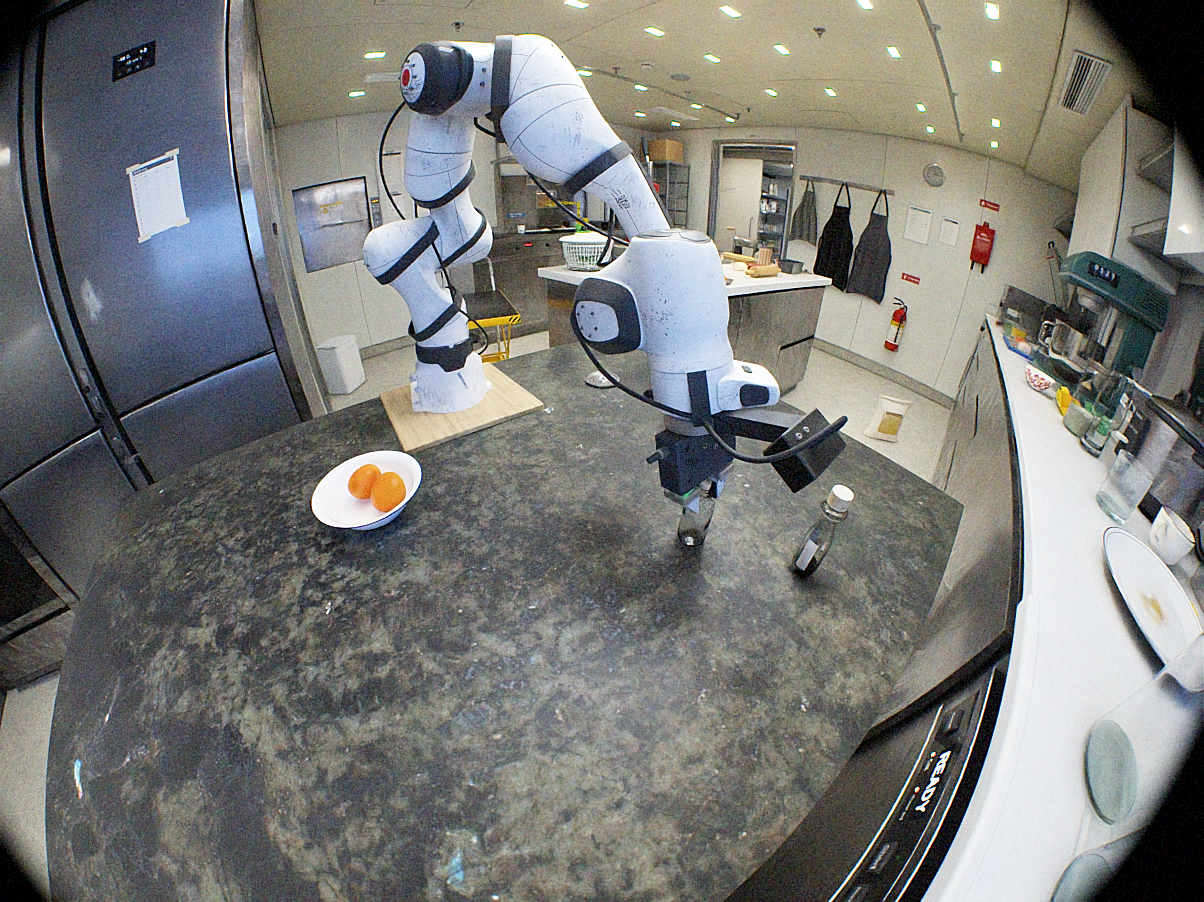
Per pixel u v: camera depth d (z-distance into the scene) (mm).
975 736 167
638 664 364
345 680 335
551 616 416
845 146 2218
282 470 643
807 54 1108
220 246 708
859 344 2960
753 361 1923
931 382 2473
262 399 985
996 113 745
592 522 538
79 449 598
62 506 581
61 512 581
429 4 864
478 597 437
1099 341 697
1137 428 211
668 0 902
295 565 460
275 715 286
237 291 799
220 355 843
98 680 232
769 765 260
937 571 406
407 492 582
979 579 345
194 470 644
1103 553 179
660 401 382
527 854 211
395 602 425
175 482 607
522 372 963
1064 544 212
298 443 722
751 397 352
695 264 296
